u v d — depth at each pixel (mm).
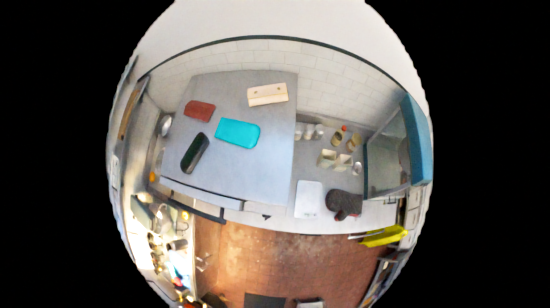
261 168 518
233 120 560
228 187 507
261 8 372
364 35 338
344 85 675
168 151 563
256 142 537
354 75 584
